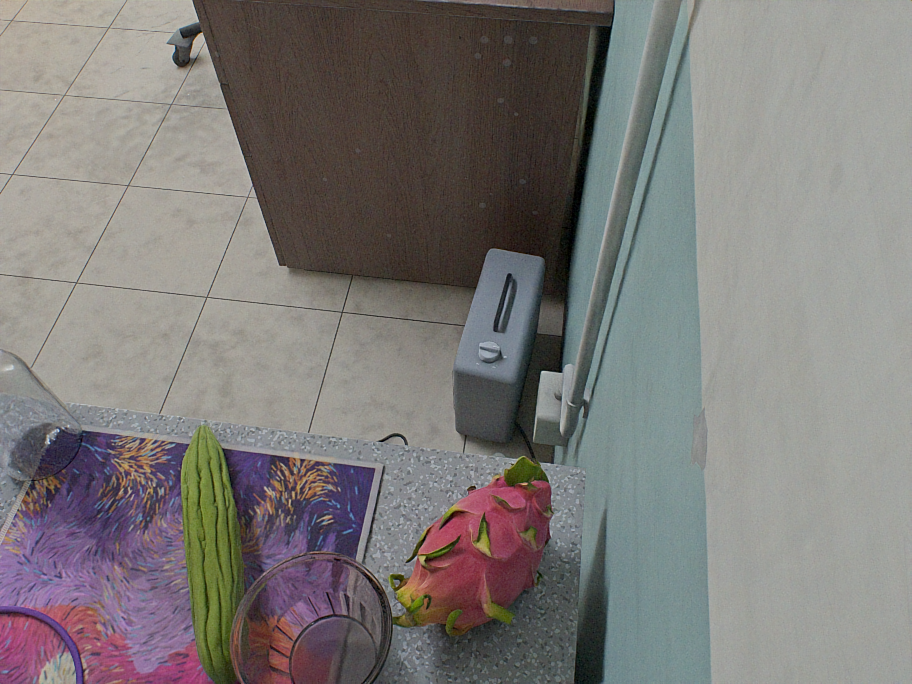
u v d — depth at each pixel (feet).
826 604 0.566
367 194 5.116
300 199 5.258
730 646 0.784
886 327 0.521
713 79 1.194
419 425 5.260
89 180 6.658
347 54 4.211
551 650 1.640
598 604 1.854
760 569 0.720
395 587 1.633
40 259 6.167
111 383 5.500
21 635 1.672
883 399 0.514
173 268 6.085
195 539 1.656
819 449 0.612
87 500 1.844
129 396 5.437
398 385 5.441
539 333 5.664
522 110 4.350
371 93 4.409
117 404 5.403
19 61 7.615
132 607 1.700
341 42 4.152
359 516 1.807
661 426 1.299
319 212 5.341
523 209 5.014
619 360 1.986
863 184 0.585
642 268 1.751
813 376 0.642
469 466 1.882
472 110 4.403
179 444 1.922
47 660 1.642
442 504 1.829
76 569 1.750
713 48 1.221
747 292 0.869
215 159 6.772
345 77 4.342
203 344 5.672
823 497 0.594
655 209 1.653
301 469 1.877
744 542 0.777
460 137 4.584
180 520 1.810
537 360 5.533
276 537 1.782
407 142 4.680
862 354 0.553
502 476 1.692
